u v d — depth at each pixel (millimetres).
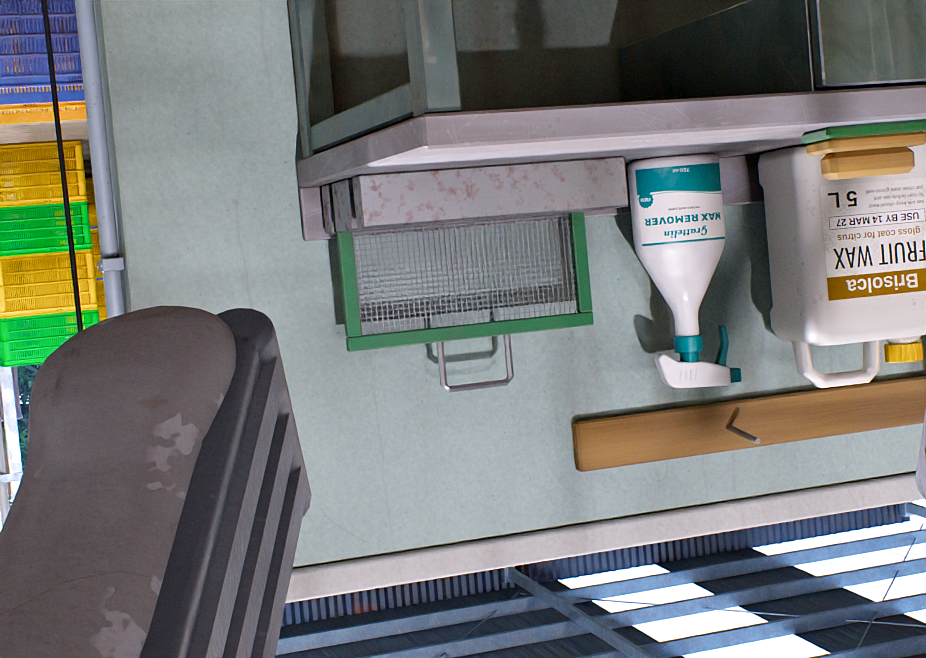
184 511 77
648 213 1748
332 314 1735
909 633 11911
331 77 1688
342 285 1672
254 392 85
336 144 1597
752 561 13771
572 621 12351
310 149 1683
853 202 1752
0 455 12312
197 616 73
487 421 1798
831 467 1951
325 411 1734
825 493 1935
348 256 1670
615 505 1853
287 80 1714
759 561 13794
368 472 1751
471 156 1442
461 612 12871
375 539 1755
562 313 1827
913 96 1452
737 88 1566
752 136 1527
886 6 1445
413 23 1312
